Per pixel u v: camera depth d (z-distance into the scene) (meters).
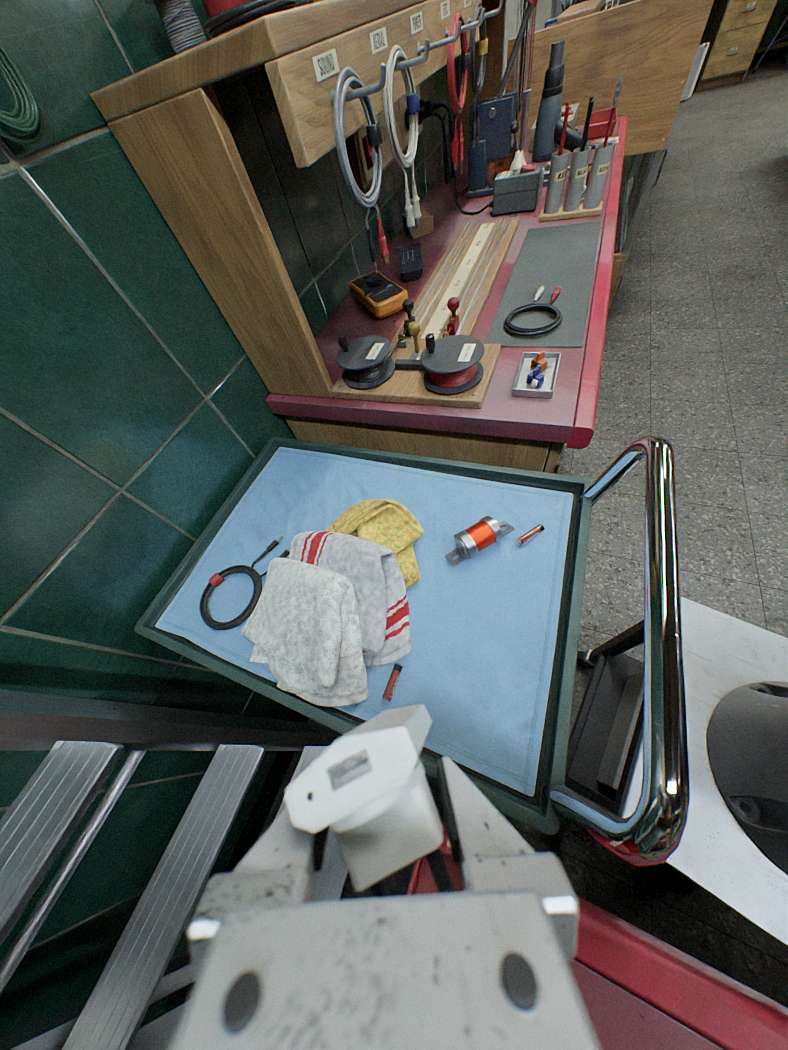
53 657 0.419
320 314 0.752
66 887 0.492
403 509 0.465
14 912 0.291
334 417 0.619
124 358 0.424
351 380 0.585
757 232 2.074
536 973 0.055
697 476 1.285
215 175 0.367
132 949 0.414
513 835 0.092
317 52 0.313
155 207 0.422
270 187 0.568
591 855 0.812
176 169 0.376
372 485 0.561
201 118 0.329
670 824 0.188
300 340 0.519
